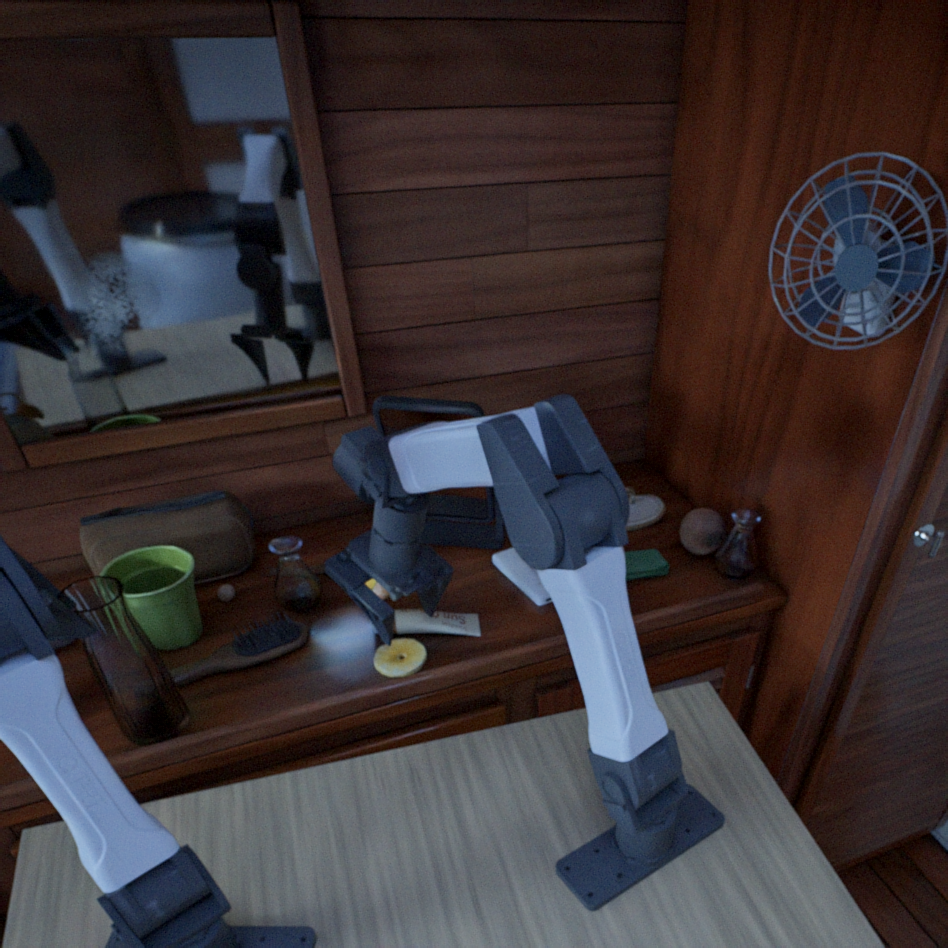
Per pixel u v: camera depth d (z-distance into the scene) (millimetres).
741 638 1252
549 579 671
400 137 1002
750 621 1264
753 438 1188
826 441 1046
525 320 1237
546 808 890
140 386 1058
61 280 943
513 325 1234
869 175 857
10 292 930
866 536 1032
